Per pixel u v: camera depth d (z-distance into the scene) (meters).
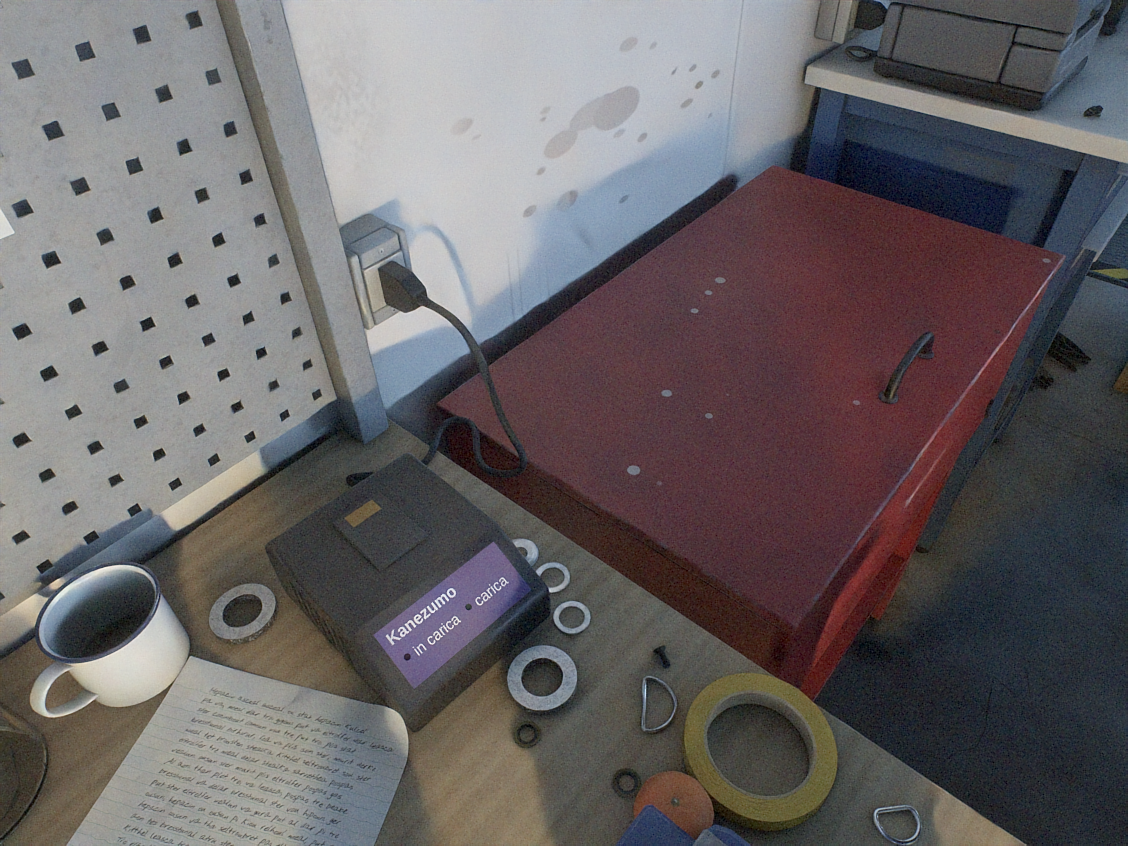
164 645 0.614
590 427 0.850
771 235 1.127
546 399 0.885
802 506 0.762
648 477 0.795
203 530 0.750
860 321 0.974
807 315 0.986
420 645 0.591
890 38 1.215
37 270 0.527
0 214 0.494
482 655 0.613
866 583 0.987
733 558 0.720
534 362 0.933
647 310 1.003
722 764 0.577
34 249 0.520
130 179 0.546
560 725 0.602
